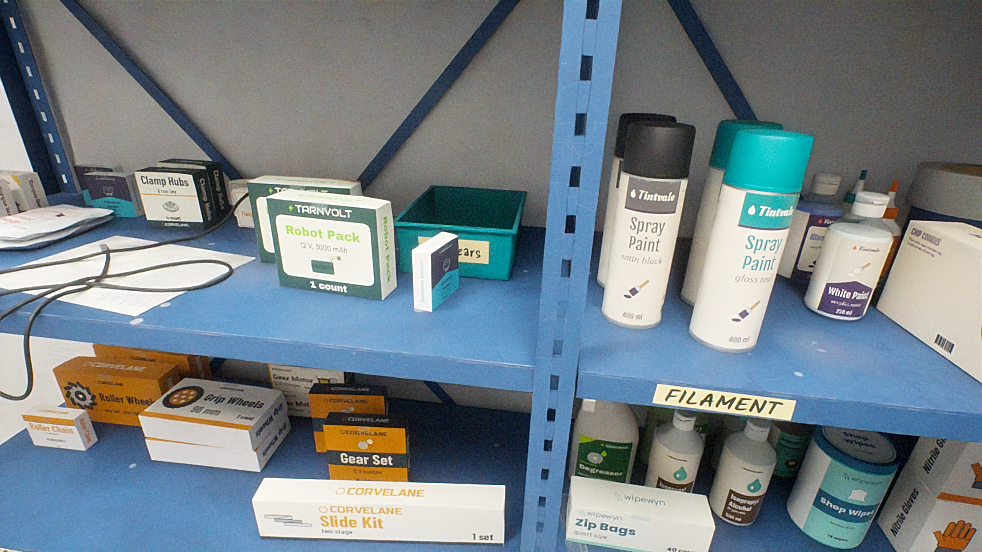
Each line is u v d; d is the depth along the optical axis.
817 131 0.735
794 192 0.420
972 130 0.706
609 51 0.333
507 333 0.503
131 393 0.894
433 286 0.531
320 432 0.862
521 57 0.752
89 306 0.528
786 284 0.641
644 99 0.751
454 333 0.499
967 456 0.636
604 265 0.607
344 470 0.797
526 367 0.451
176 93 0.853
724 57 0.713
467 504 0.693
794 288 0.630
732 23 0.695
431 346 0.475
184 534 0.723
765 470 0.717
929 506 0.680
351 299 0.562
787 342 0.503
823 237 0.610
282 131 0.853
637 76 0.740
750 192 0.424
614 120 0.769
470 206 0.791
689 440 0.735
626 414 0.760
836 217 0.600
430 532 0.708
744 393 0.430
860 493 0.689
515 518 0.766
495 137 0.806
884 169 0.743
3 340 1.156
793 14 0.681
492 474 0.846
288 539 0.718
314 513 0.694
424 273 0.523
